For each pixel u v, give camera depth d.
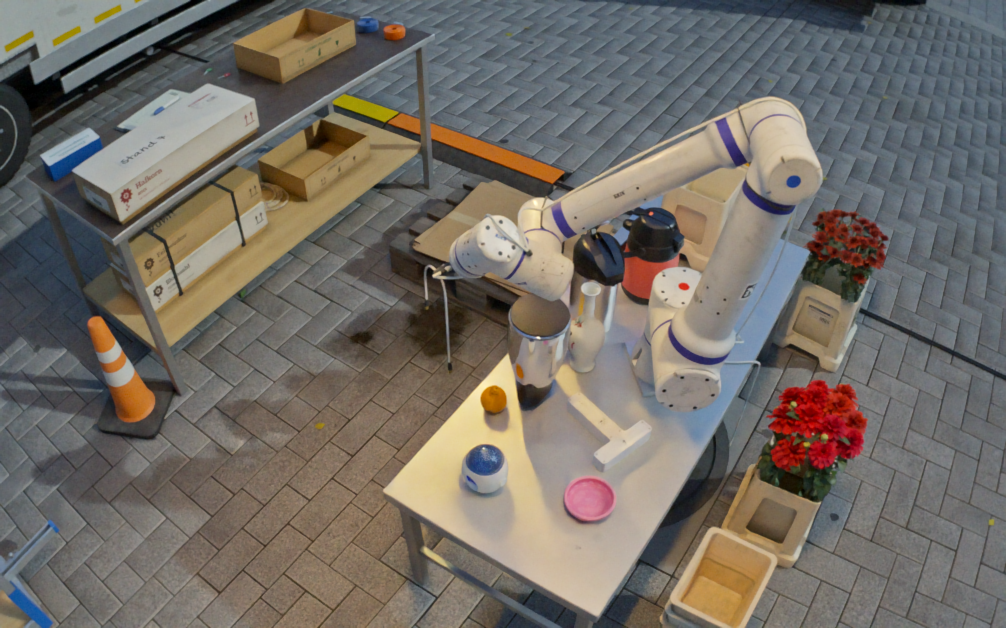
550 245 1.655
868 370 2.781
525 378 1.919
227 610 2.074
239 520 2.309
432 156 3.785
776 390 2.725
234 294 3.071
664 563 2.226
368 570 2.204
